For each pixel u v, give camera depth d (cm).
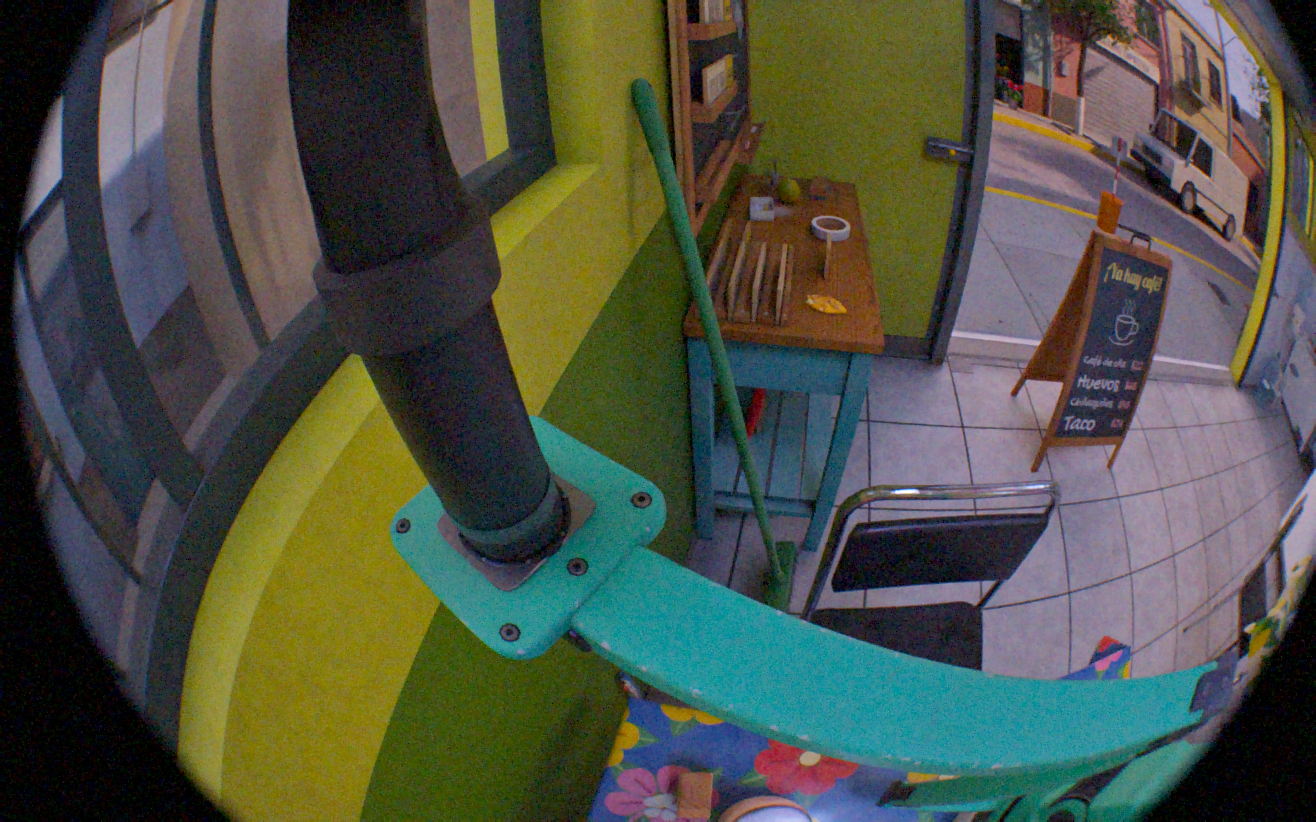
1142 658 55.5
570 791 46.9
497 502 9.4
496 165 44.4
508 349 38.0
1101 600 91.3
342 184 5.2
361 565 20.8
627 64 54.4
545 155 50.4
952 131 150.5
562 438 14.2
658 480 91.2
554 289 44.9
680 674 8.6
